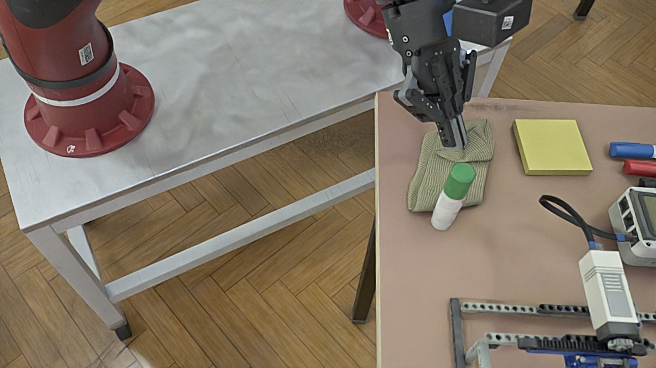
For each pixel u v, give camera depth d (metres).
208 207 1.426
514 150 0.655
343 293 1.310
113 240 1.364
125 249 1.352
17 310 1.258
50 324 1.243
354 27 1.050
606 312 0.433
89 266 1.101
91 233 1.373
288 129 0.922
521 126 0.662
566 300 0.553
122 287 1.080
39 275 1.307
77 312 1.261
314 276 1.332
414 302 0.546
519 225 0.599
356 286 1.321
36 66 0.730
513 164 0.644
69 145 0.861
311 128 0.957
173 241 1.369
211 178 1.476
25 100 0.921
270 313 1.277
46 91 0.784
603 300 0.438
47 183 0.833
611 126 0.682
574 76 1.739
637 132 0.678
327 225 1.410
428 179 0.610
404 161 0.640
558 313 0.525
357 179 1.241
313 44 1.021
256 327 1.257
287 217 1.180
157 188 0.875
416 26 0.537
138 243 1.362
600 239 0.593
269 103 0.937
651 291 0.562
